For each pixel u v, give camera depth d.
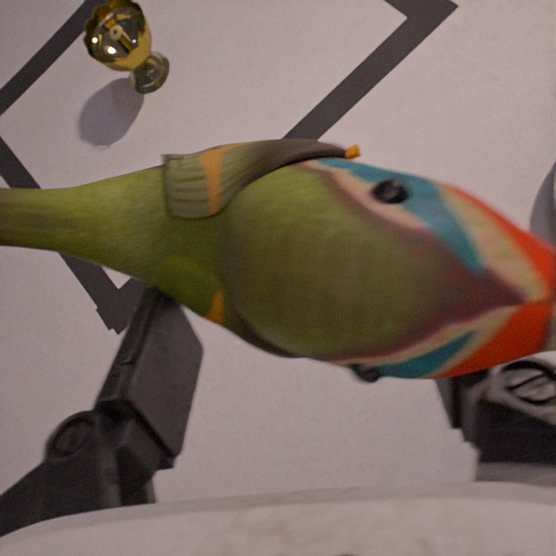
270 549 0.050
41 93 0.564
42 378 0.480
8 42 0.594
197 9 0.520
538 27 0.405
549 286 0.055
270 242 0.063
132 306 0.467
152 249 0.116
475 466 0.065
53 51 0.571
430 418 0.365
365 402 0.381
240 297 0.072
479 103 0.405
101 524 0.059
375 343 0.058
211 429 0.415
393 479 0.364
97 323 0.475
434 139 0.410
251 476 0.396
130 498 0.099
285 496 0.057
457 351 0.057
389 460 0.367
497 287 0.055
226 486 0.401
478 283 0.054
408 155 0.414
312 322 0.061
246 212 0.073
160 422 0.104
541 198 0.375
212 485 0.405
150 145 0.502
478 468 0.065
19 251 0.524
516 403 0.071
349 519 0.051
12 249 0.528
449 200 0.058
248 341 0.092
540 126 0.387
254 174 0.085
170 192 0.108
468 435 0.089
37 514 0.079
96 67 0.547
